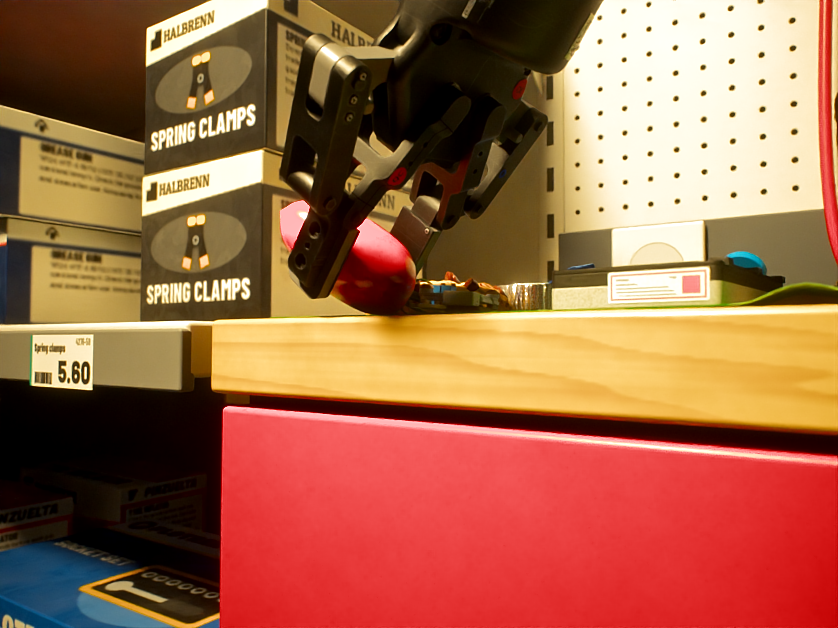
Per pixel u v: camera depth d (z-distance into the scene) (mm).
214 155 492
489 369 246
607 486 222
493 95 283
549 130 732
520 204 751
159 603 492
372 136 558
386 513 272
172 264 516
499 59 269
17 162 501
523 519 238
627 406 217
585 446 227
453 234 799
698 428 598
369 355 277
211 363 364
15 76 931
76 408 1248
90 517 815
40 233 517
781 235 577
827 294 211
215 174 490
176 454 1078
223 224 483
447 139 281
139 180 583
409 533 265
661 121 667
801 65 600
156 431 1109
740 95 627
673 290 234
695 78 650
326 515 290
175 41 523
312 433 296
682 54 658
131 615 470
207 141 497
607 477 222
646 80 676
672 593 209
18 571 559
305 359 297
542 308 377
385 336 273
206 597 504
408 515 266
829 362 186
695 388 206
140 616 469
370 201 272
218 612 476
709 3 645
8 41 822
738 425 199
